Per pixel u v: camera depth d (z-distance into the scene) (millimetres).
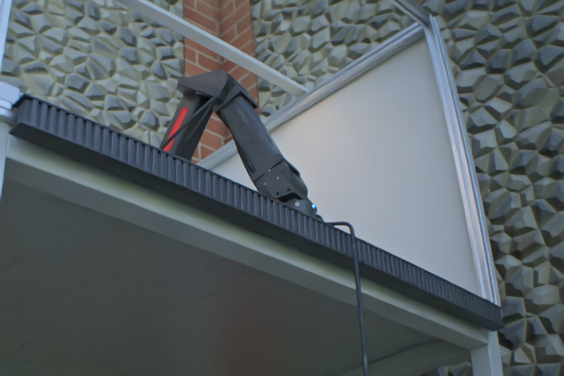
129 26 2880
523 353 1734
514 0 1958
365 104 2005
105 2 2848
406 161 1845
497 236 1873
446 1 2179
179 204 1058
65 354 1680
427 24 1848
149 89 2825
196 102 1461
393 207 1847
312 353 1663
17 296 1399
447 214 1707
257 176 1298
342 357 1687
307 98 2156
